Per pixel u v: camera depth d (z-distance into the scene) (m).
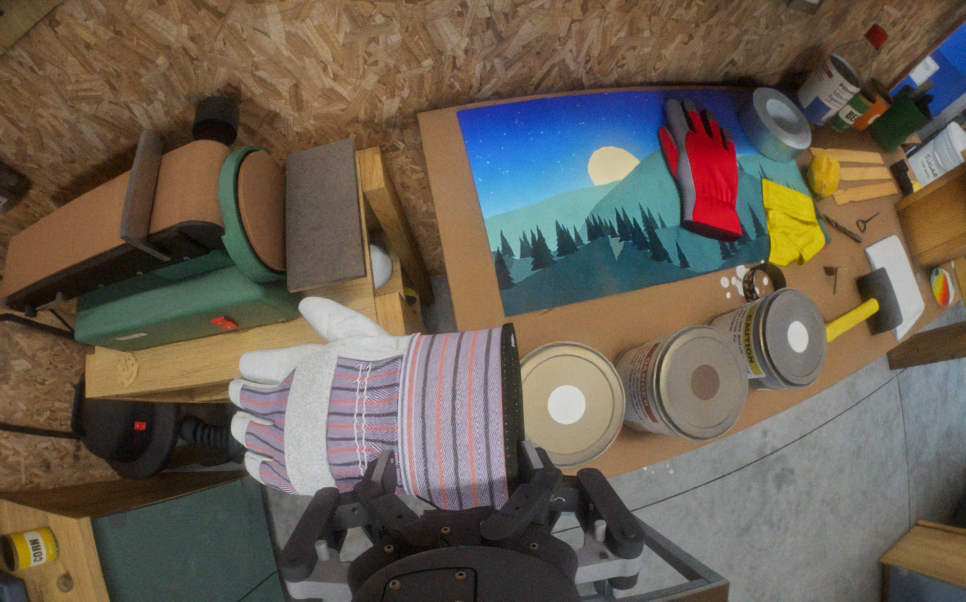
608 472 0.385
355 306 0.542
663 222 0.461
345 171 0.455
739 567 0.990
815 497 1.018
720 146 0.458
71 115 0.340
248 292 0.421
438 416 0.210
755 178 0.470
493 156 0.501
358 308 0.541
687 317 0.426
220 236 0.349
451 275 0.461
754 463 1.104
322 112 0.515
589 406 0.291
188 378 0.528
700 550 1.037
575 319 0.436
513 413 0.192
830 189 0.418
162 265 0.363
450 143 0.514
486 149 0.505
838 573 0.880
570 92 0.530
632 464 0.385
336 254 0.424
